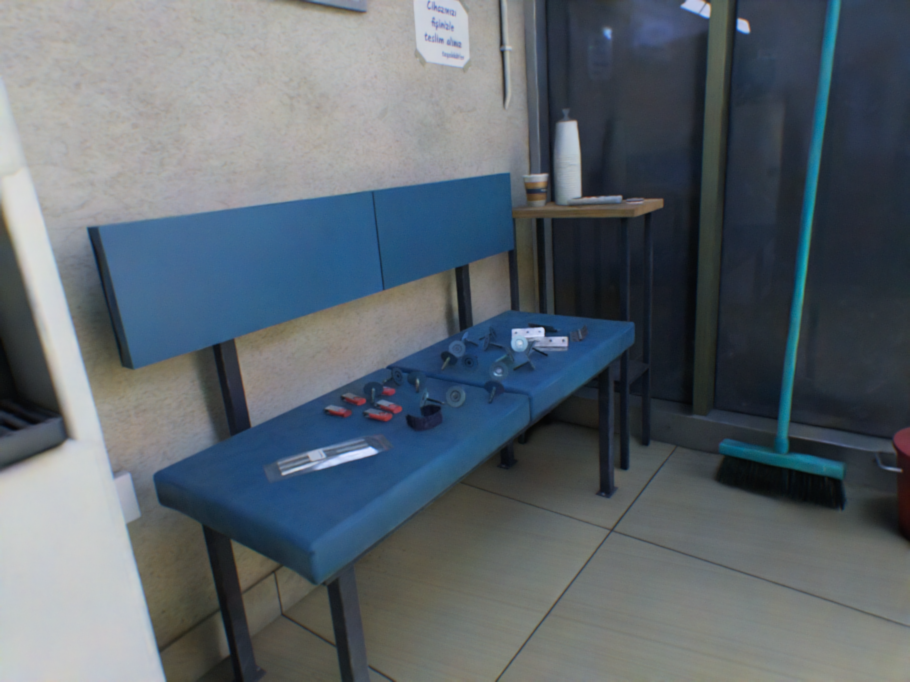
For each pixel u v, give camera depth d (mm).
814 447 1582
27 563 555
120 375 954
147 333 874
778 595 1205
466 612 1220
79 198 881
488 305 1766
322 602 1282
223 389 1045
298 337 1223
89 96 878
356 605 839
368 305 1372
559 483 1655
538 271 1871
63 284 877
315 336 1258
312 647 1168
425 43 1425
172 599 1069
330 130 1230
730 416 1741
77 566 589
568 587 1269
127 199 933
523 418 1092
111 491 609
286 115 1143
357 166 1299
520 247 1874
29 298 540
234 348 1035
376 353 1410
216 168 1043
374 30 1296
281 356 1195
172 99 971
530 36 1749
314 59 1180
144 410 990
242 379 1130
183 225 899
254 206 1008
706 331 1682
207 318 943
